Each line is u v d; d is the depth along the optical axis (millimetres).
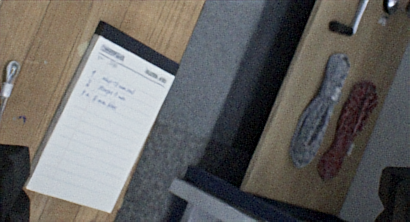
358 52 2445
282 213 2067
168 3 799
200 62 2211
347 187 2633
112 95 763
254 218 2127
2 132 690
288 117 2254
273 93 2516
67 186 752
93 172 772
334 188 2569
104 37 734
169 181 2253
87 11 723
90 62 730
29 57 689
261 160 2212
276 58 2476
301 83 2256
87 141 755
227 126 2384
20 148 122
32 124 712
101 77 746
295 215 2603
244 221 2081
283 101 2213
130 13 764
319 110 2284
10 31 667
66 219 776
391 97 2659
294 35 2514
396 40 2606
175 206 2294
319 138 2291
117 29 743
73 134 739
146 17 781
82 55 733
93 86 741
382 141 2633
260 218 2176
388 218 127
